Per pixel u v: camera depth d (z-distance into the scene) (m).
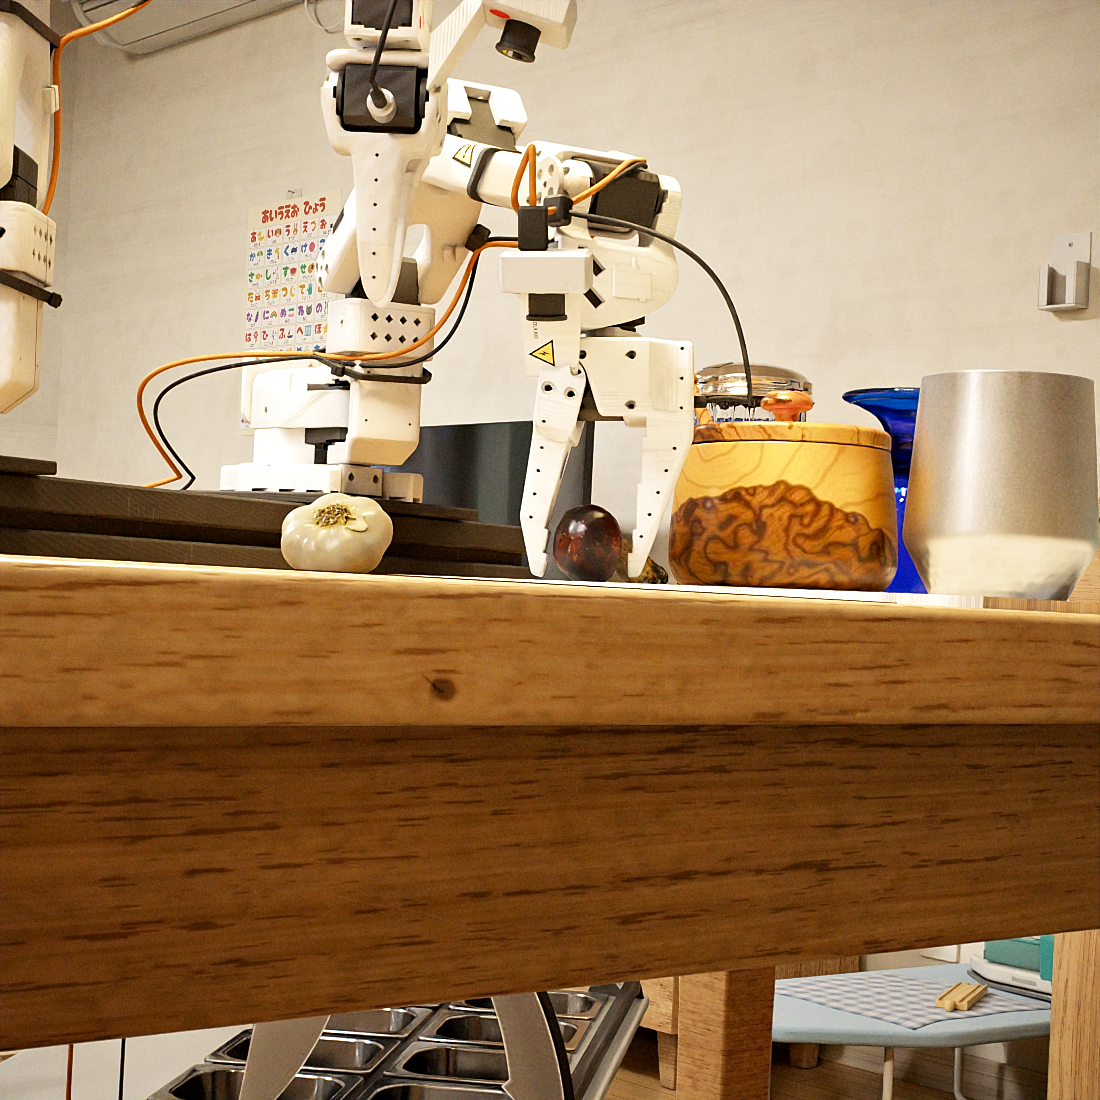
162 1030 0.391
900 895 0.528
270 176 4.634
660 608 0.398
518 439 3.497
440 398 4.120
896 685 0.443
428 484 3.680
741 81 3.527
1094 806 0.582
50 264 0.893
